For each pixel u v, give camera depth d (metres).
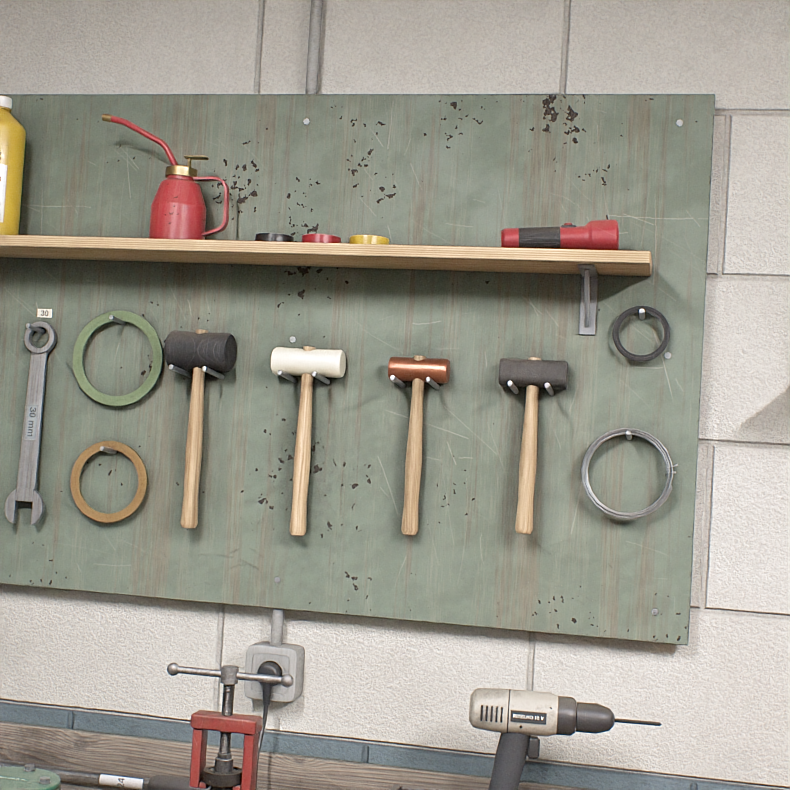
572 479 1.934
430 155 2.010
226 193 2.008
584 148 1.959
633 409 1.921
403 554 1.983
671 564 1.896
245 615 2.071
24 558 2.118
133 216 2.111
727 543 1.917
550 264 1.864
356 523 2.001
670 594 1.894
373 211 2.024
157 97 2.114
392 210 2.018
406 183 2.015
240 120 2.081
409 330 2.001
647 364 1.920
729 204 1.945
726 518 1.920
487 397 1.969
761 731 1.892
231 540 2.043
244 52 2.126
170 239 1.957
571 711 1.806
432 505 1.977
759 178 1.938
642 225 1.933
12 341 2.145
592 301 1.938
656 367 1.917
